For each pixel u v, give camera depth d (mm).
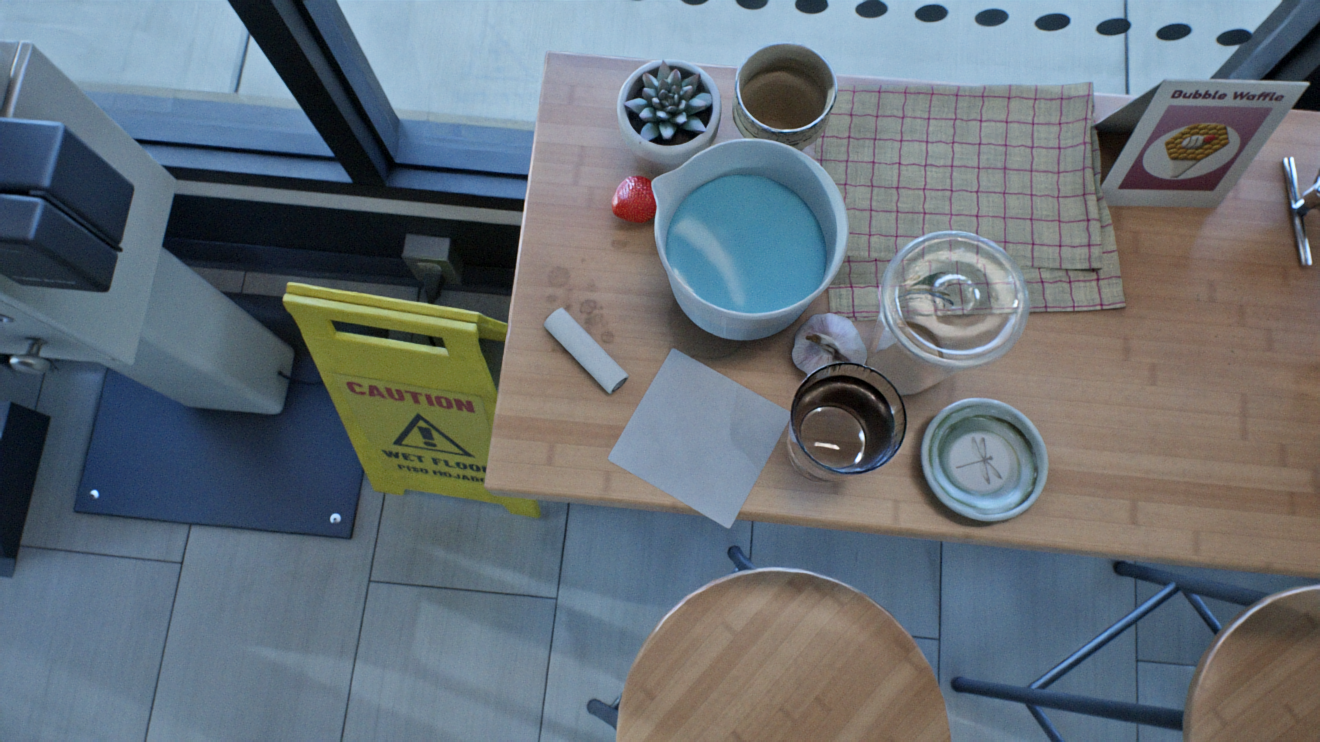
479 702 1692
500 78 1988
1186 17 2003
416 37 2013
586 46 2004
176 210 1676
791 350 888
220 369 1550
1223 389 875
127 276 1089
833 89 830
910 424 870
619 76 958
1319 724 1059
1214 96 798
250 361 1649
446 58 2001
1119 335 888
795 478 859
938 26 2005
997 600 1725
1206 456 860
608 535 1759
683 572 1741
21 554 1763
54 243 811
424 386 1363
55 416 1825
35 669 1713
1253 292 896
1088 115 917
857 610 1095
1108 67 1977
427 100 1978
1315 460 858
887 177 924
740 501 854
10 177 796
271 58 1223
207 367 1514
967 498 842
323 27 1235
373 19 2024
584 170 934
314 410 1810
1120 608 1719
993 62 1983
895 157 929
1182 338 887
